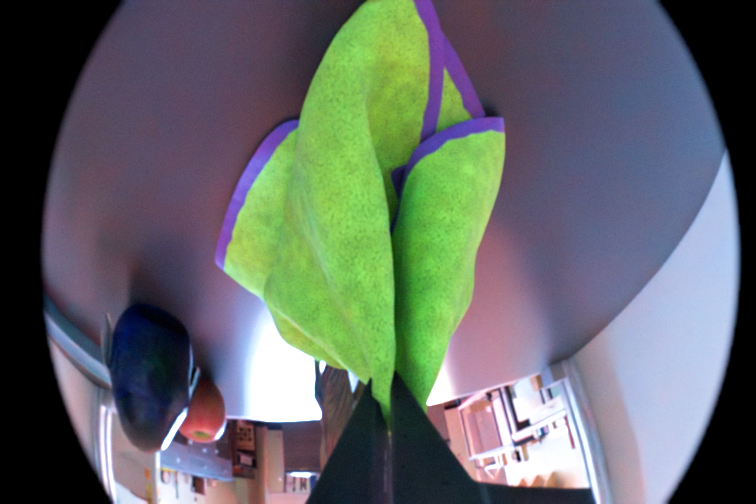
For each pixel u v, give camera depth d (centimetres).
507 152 12.4
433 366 8.4
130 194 9.6
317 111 6.6
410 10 6.6
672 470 18.0
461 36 8.4
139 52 5.7
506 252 18.2
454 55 8.2
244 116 9.1
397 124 9.7
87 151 6.9
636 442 29.5
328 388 14.4
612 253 21.7
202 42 6.6
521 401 255.7
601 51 8.5
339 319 9.3
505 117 11.0
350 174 6.7
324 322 9.5
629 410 33.1
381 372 7.3
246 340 21.1
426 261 9.0
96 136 6.8
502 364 38.6
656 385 28.1
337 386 14.6
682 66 7.5
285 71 8.3
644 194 16.2
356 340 8.9
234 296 16.7
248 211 12.0
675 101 9.8
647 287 32.2
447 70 8.6
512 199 14.7
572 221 17.0
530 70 9.4
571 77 9.6
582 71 9.3
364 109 6.6
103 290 13.5
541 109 10.8
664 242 23.5
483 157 10.1
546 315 28.3
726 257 15.2
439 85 8.8
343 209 6.8
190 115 8.4
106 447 25.5
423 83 8.5
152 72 6.5
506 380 48.1
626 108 10.7
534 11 7.6
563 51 8.7
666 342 27.3
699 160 13.8
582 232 18.2
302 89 9.0
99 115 6.3
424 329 8.5
